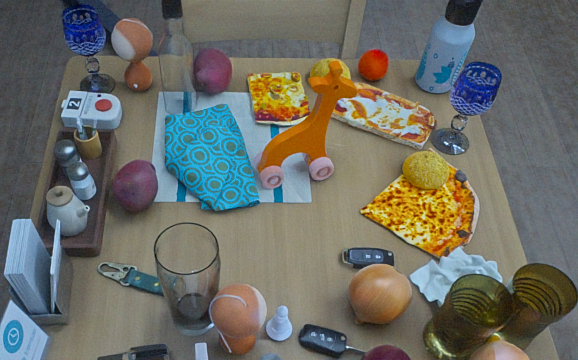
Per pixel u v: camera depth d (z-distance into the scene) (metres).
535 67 2.181
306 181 0.902
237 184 0.870
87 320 0.766
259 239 0.842
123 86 1.013
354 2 1.069
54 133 0.949
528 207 1.815
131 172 0.814
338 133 0.961
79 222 0.807
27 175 1.847
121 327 0.761
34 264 0.701
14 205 1.781
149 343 0.750
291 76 1.010
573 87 2.124
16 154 1.895
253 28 1.129
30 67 2.127
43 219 0.829
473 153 0.942
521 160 1.923
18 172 1.853
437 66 0.967
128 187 0.810
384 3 2.382
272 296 0.791
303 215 0.867
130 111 0.980
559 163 1.918
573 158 1.932
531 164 1.914
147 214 0.863
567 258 1.713
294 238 0.844
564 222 1.786
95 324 0.763
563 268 1.694
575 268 1.695
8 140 1.928
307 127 0.815
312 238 0.845
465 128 0.973
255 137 0.950
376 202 0.875
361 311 0.728
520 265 0.826
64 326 0.760
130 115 0.975
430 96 1.014
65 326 0.761
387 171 0.918
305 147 0.851
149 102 0.992
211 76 0.952
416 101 1.006
